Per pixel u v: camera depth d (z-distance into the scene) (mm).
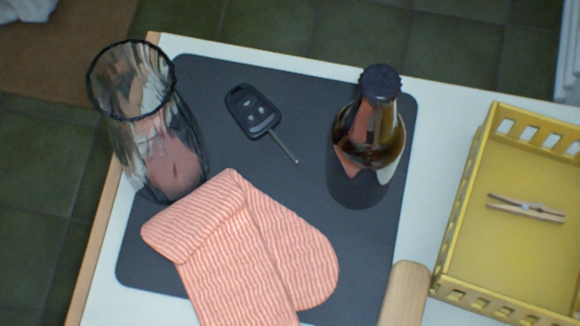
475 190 819
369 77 605
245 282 787
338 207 819
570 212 810
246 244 799
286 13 1901
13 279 1717
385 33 1882
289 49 1873
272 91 859
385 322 749
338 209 818
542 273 792
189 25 1895
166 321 789
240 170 833
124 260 806
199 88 861
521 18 1888
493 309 752
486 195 817
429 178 829
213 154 838
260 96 844
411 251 806
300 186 826
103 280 802
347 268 800
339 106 853
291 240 804
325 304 789
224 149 840
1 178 1786
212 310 785
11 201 1770
